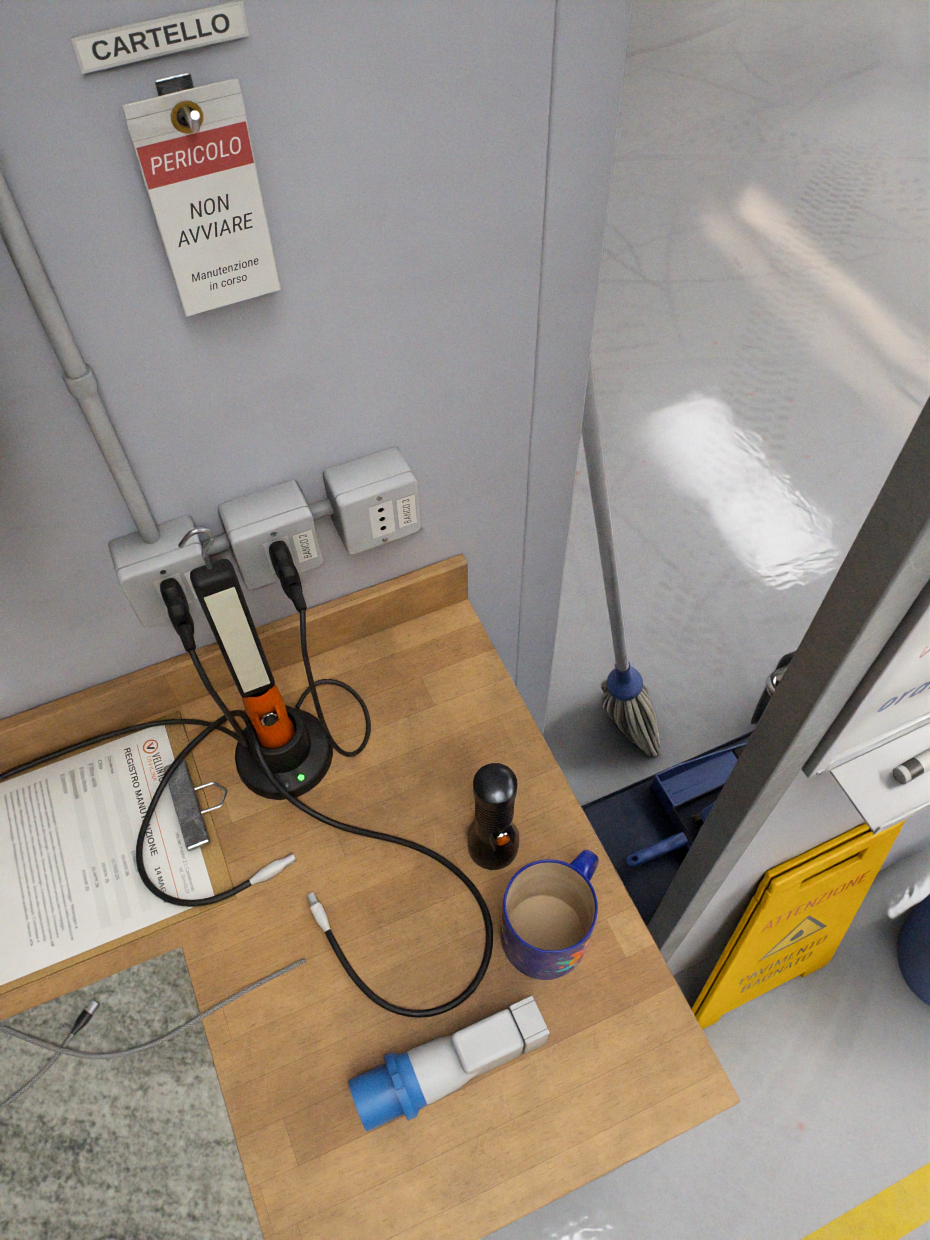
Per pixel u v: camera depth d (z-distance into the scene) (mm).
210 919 884
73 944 868
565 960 795
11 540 763
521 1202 747
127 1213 743
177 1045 817
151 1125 780
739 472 2403
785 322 2742
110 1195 750
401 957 862
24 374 652
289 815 943
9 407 668
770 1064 1611
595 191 736
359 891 898
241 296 649
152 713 1005
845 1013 1656
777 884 1197
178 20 516
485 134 657
